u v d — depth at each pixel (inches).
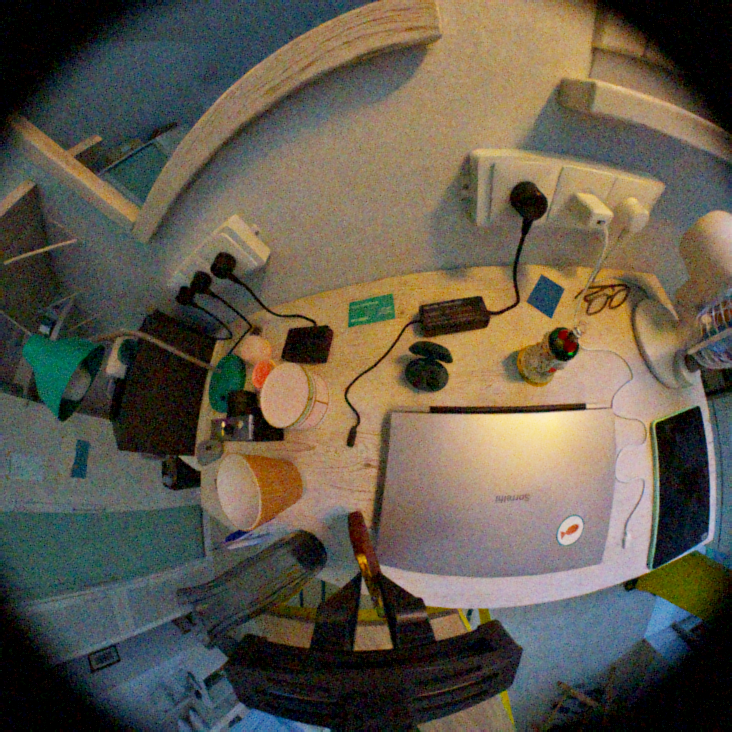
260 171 6.05
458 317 9.61
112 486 21.90
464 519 6.63
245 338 17.68
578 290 7.97
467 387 9.41
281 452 12.11
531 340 8.69
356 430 10.60
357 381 11.78
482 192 5.77
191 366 16.88
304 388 10.20
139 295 13.30
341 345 13.03
